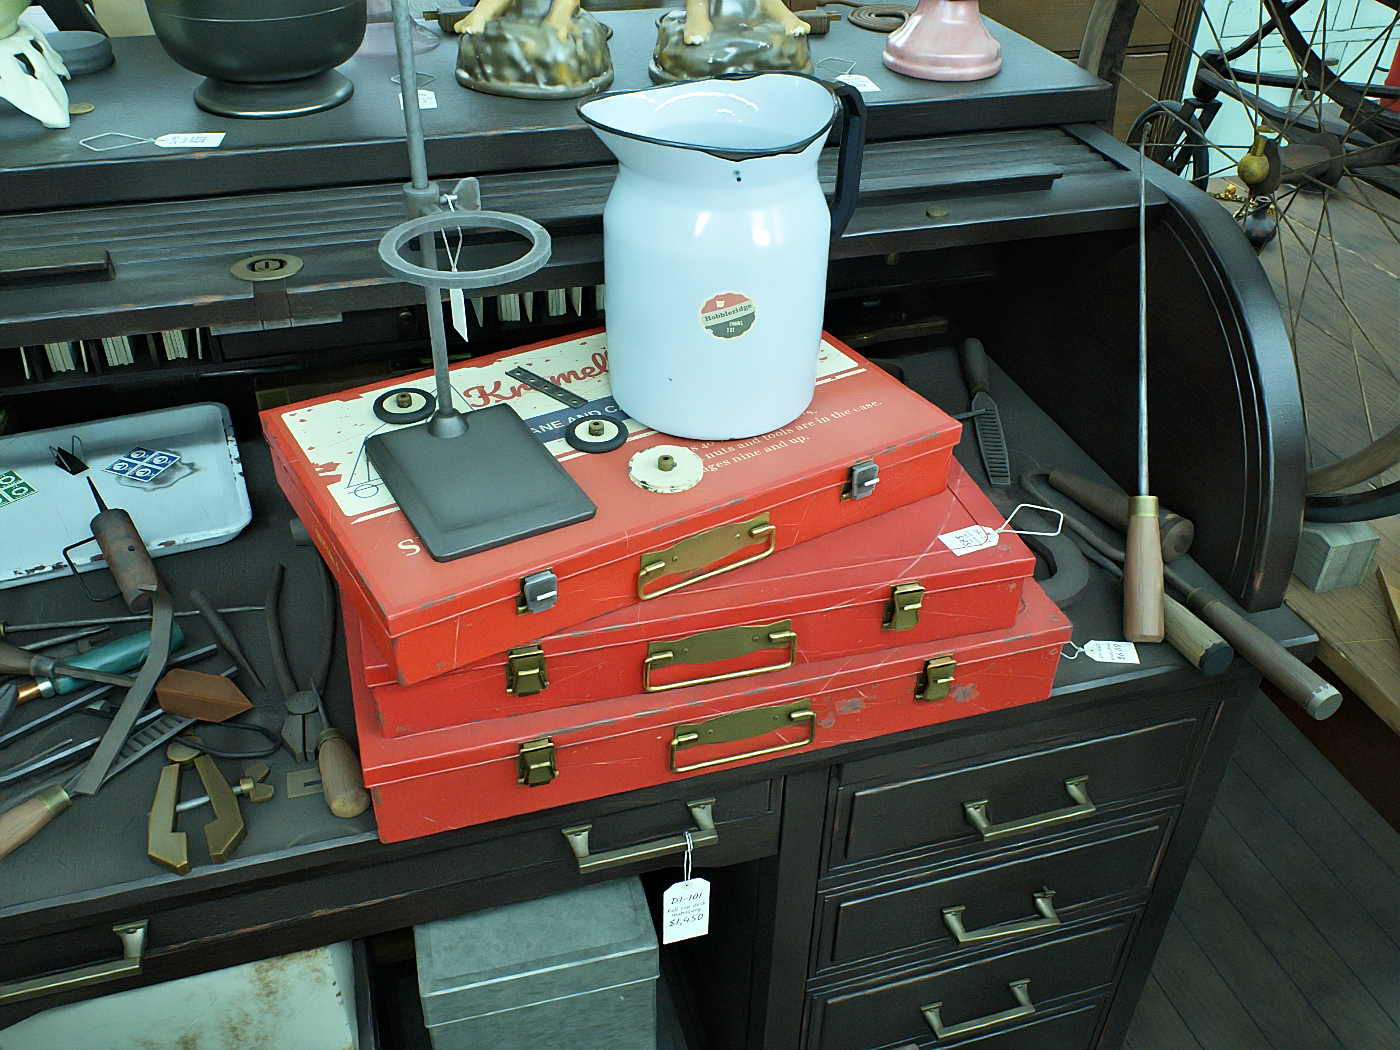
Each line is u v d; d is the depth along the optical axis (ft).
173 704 2.874
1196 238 3.339
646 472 2.685
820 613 2.740
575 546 2.493
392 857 2.757
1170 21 9.924
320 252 2.966
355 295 2.904
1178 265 3.434
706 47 3.629
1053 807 3.521
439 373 2.658
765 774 2.963
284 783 2.820
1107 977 4.210
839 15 4.255
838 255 3.228
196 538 3.436
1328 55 10.539
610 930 3.782
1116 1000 4.323
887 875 3.500
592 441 2.775
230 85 3.428
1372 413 4.345
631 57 3.977
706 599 2.669
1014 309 4.313
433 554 2.433
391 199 3.300
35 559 3.441
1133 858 3.801
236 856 2.652
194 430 3.996
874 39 4.215
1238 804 6.129
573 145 3.467
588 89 3.629
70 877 2.599
